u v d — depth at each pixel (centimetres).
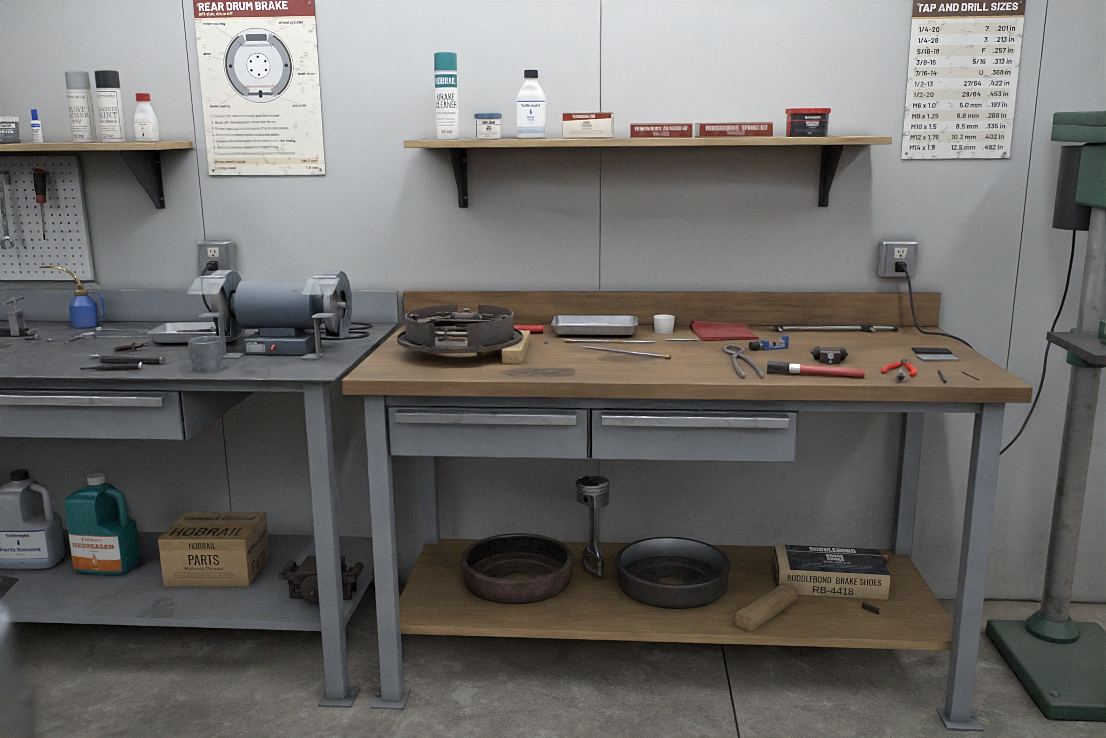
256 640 288.0
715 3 269.7
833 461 299.6
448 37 277.4
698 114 277.4
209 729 245.5
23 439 318.9
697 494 305.7
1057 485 268.4
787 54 271.6
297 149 288.1
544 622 256.9
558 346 263.2
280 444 312.3
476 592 270.4
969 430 294.0
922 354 250.3
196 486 318.3
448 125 269.6
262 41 281.2
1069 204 258.8
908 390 220.6
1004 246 279.9
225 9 279.8
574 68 276.9
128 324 298.5
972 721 244.8
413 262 294.3
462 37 277.1
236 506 318.9
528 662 274.8
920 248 281.8
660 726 245.0
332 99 284.2
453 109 269.2
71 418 243.3
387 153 286.8
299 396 307.8
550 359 248.6
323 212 292.7
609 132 263.6
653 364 242.4
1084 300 254.4
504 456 236.9
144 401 236.9
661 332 278.0
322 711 252.6
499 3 274.1
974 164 275.0
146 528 323.5
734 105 276.0
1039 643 272.8
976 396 219.8
